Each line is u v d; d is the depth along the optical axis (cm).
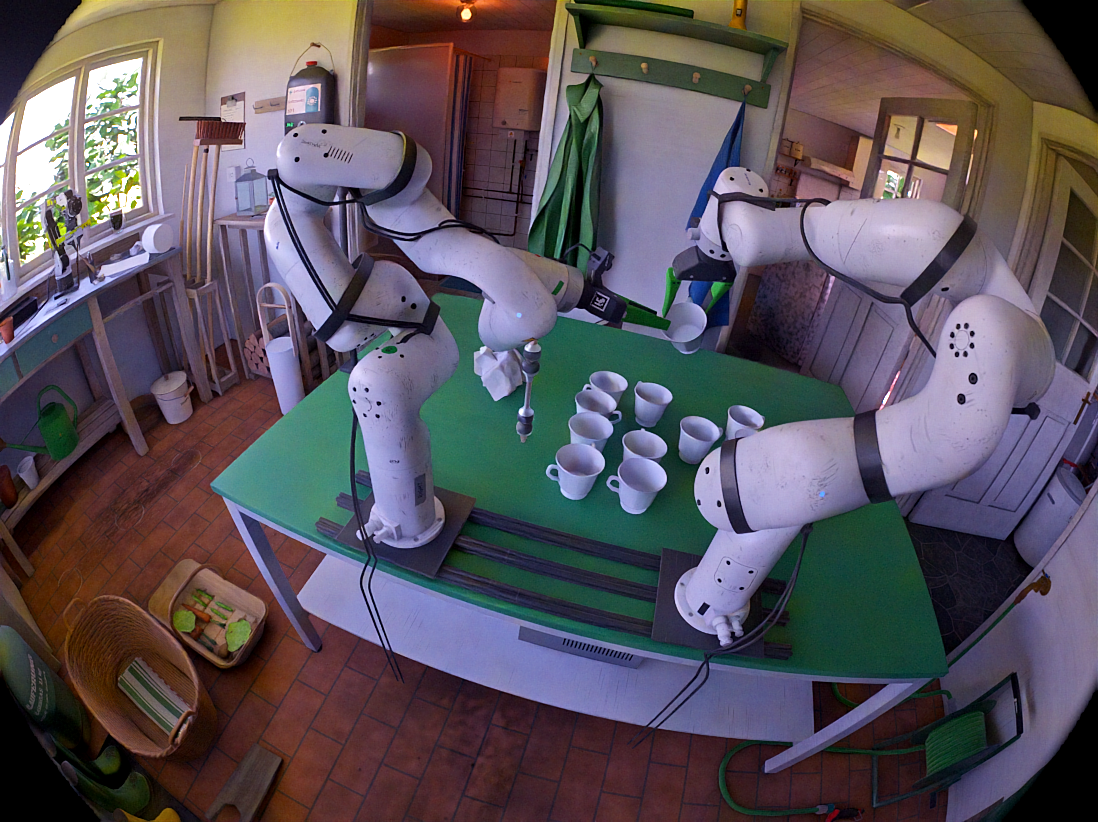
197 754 71.1
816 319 291.1
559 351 132.2
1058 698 41.4
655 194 159.1
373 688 109.0
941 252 26.7
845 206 36.9
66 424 121.0
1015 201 108.1
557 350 132.6
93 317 121.0
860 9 96.0
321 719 97.1
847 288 225.6
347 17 140.5
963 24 67.0
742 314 392.9
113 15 71.7
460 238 57.9
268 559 88.0
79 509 125.2
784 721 89.8
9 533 76.9
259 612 115.5
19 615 53.4
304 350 202.2
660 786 93.1
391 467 59.7
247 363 220.4
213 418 192.7
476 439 95.8
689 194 155.7
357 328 52.2
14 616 50.2
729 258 64.2
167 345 206.0
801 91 327.0
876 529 83.5
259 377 226.7
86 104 99.2
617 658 102.1
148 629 88.2
